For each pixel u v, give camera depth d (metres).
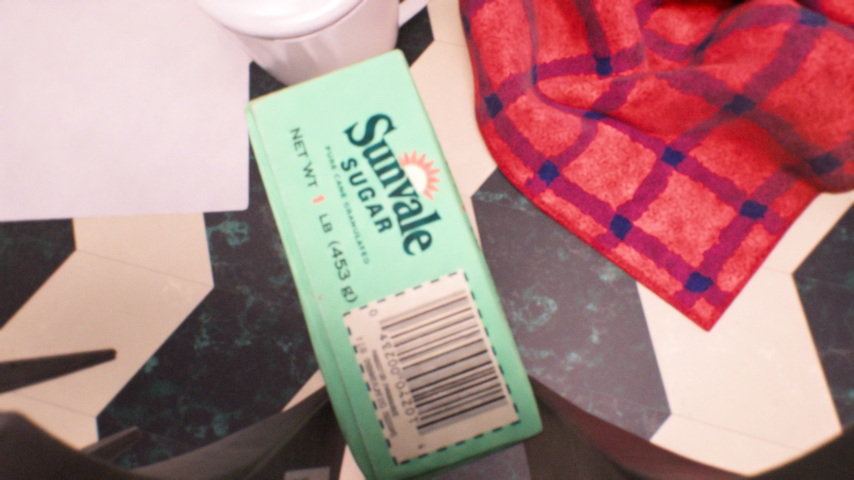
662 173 0.274
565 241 0.279
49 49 0.316
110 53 0.313
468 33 0.279
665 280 0.269
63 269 0.299
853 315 0.264
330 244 0.109
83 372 0.291
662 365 0.268
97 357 0.132
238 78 0.305
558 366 0.272
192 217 0.297
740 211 0.270
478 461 0.269
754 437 0.260
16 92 0.315
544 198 0.278
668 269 0.269
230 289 0.290
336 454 0.126
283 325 0.285
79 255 0.300
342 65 0.232
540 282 0.278
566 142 0.269
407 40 0.301
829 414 0.259
